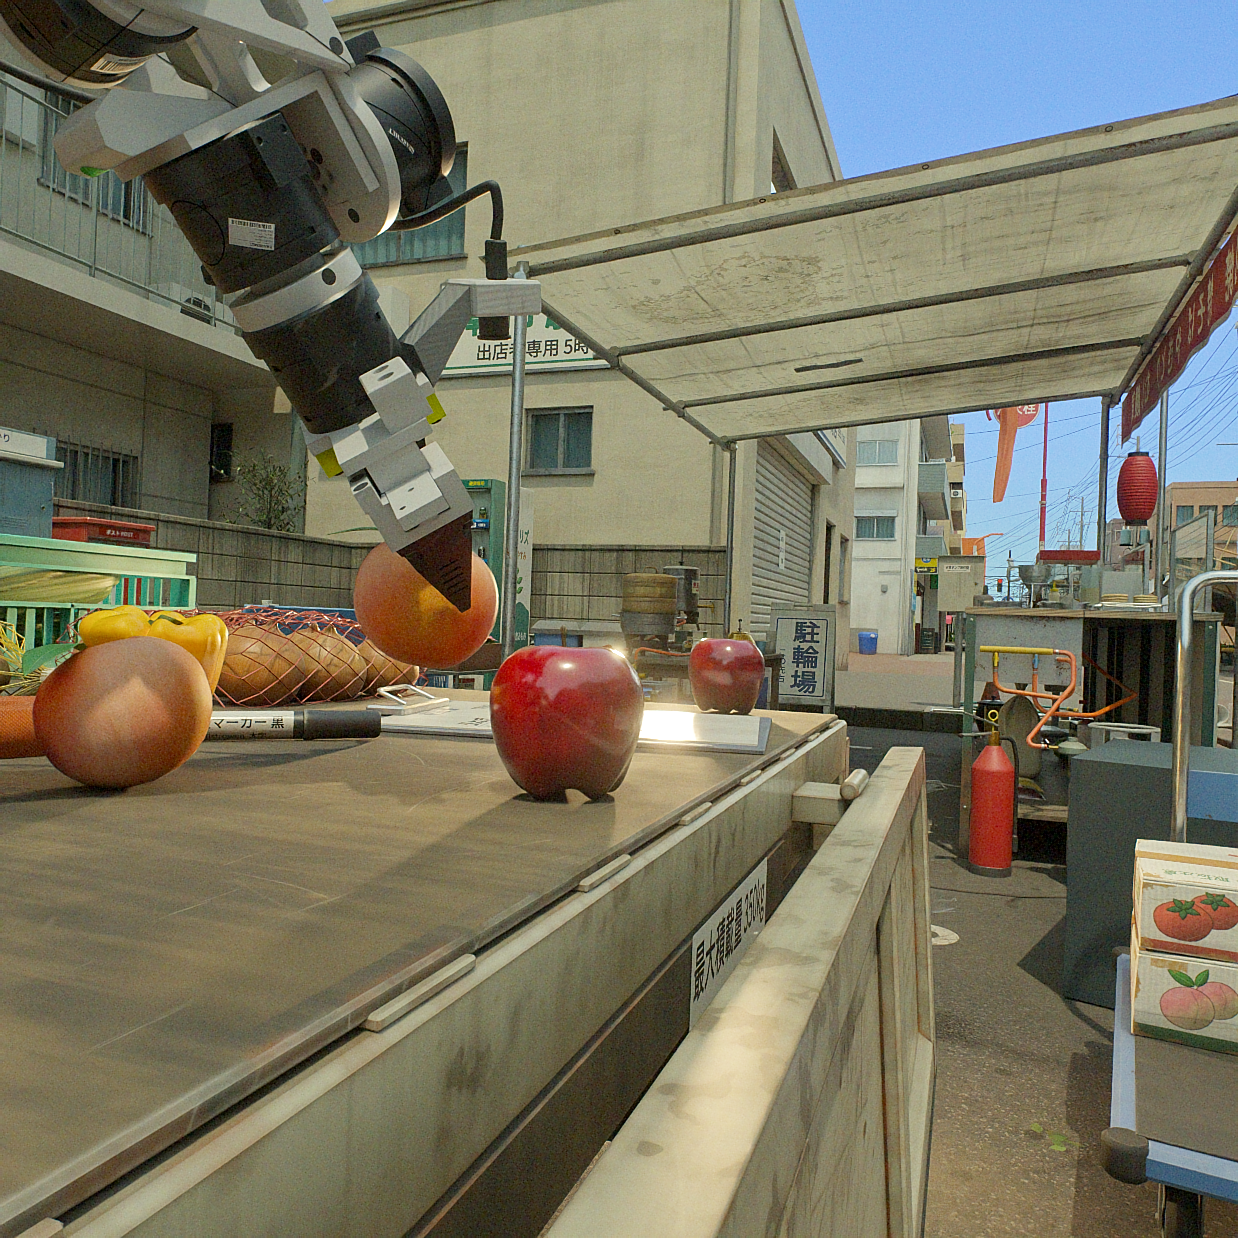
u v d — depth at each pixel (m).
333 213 0.441
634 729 0.439
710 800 0.482
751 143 8.119
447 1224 0.234
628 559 8.059
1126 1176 1.010
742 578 8.198
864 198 3.259
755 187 8.173
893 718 7.288
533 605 8.358
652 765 0.559
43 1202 0.135
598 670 0.428
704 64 8.278
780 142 9.094
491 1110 0.254
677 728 0.716
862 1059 0.497
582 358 8.575
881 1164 0.564
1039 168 3.068
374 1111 0.203
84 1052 0.177
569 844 0.355
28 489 5.351
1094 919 1.927
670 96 8.380
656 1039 0.392
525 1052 0.273
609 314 4.213
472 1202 0.246
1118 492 6.021
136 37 0.337
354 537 9.436
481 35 9.050
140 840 0.336
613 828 0.385
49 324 7.747
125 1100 0.160
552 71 8.784
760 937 0.353
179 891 0.278
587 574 8.187
